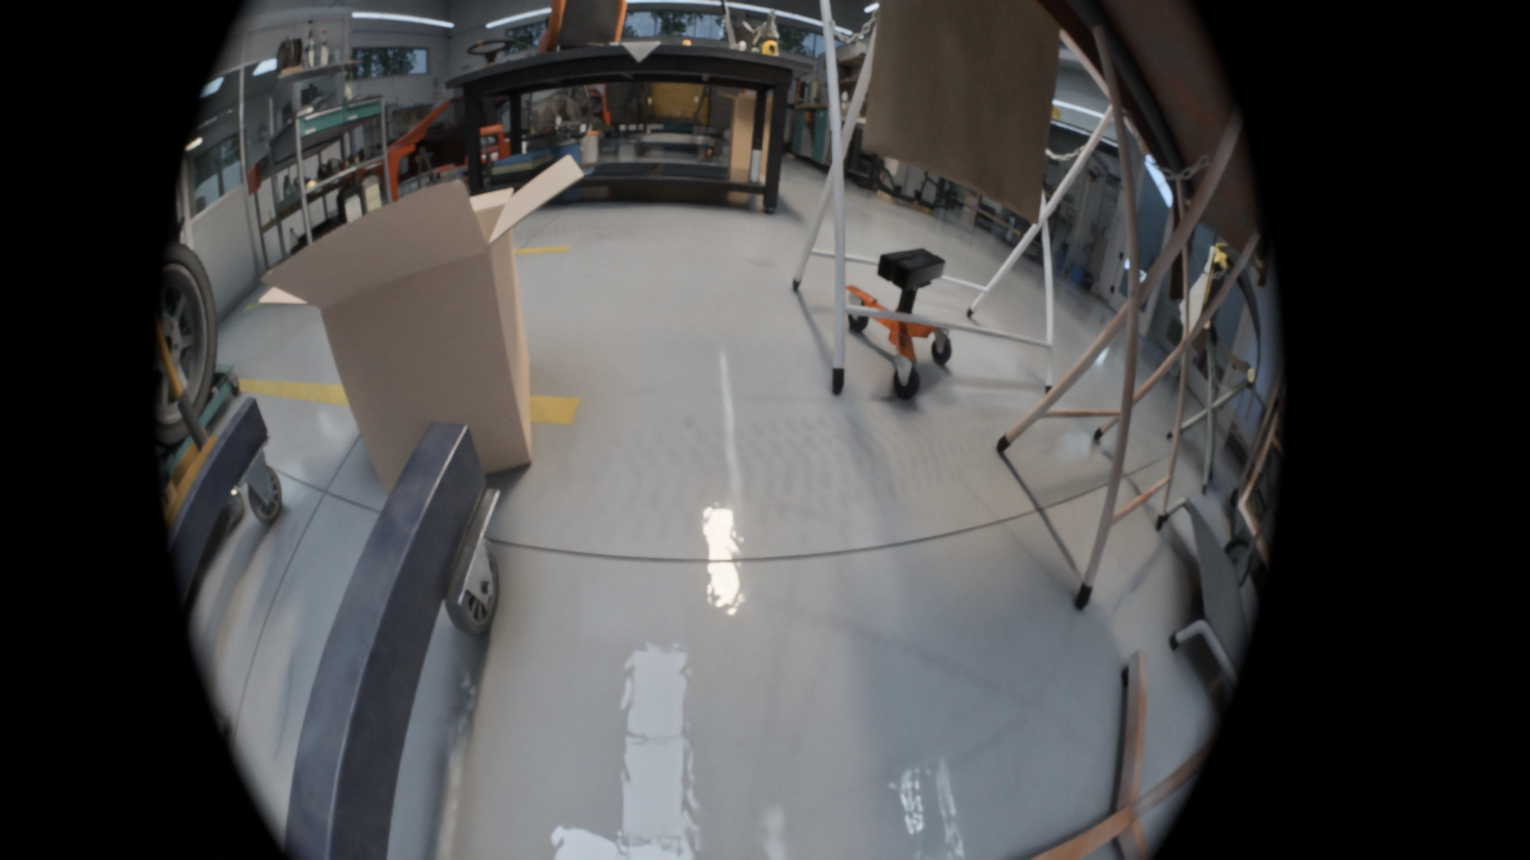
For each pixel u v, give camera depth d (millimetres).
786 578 461
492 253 396
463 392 443
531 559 434
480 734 258
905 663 368
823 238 1806
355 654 130
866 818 240
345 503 395
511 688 307
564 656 351
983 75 393
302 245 1074
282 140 710
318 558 303
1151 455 700
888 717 321
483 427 482
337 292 265
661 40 7460
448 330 397
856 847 218
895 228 2462
